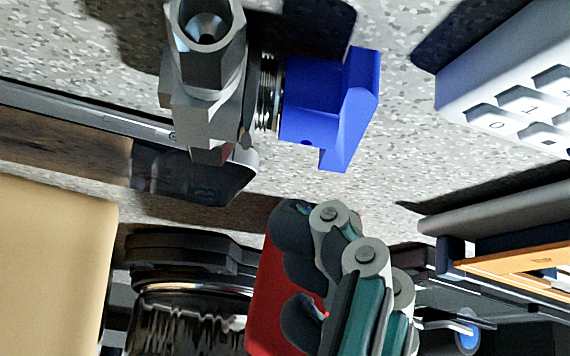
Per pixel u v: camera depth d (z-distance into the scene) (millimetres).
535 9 187
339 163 255
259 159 328
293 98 214
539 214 324
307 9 207
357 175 336
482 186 333
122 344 1561
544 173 310
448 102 222
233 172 311
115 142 292
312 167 332
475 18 203
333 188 357
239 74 205
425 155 304
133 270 504
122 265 590
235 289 488
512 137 241
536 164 301
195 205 409
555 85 192
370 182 343
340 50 228
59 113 276
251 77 209
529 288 392
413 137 287
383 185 346
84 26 230
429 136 285
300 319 165
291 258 163
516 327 2398
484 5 197
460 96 216
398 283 139
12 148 309
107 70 258
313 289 163
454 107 223
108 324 1703
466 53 215
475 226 352
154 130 289
